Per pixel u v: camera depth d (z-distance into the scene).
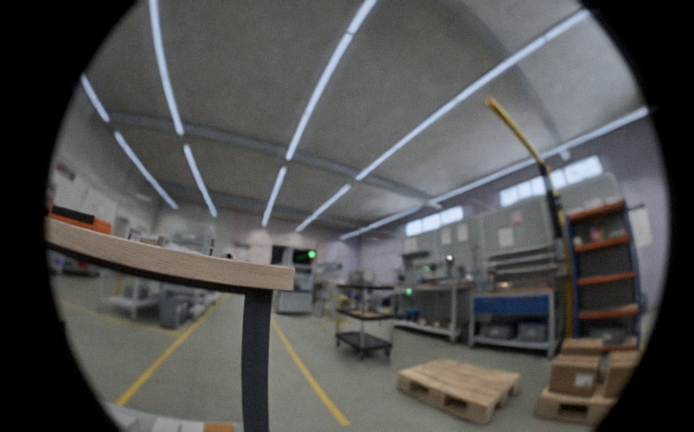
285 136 4.485
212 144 4.612
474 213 6.131
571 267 1.909
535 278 2.331
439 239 4.108
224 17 1.787
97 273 3.503
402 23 2.052
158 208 7.592
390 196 7.481
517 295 2.035
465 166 5.230
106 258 0.191
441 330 3.028
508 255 2.776
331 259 11.535
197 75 2.625
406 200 7.740
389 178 6.226
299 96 3.379
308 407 1.108
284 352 2.168
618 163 2.501
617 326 1.155
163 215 7.678
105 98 2.304
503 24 1.727
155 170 5.632
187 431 0.395
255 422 0.271
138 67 2.041
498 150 4.369
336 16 2.003
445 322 3.110
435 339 3.046
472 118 3.570
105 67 1.673
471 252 3.393
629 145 2.207
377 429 0.910
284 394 1.234
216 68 2.583
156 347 1.357
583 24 1.154
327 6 1.863
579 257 1.834
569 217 1.765
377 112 3.734
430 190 6.804
